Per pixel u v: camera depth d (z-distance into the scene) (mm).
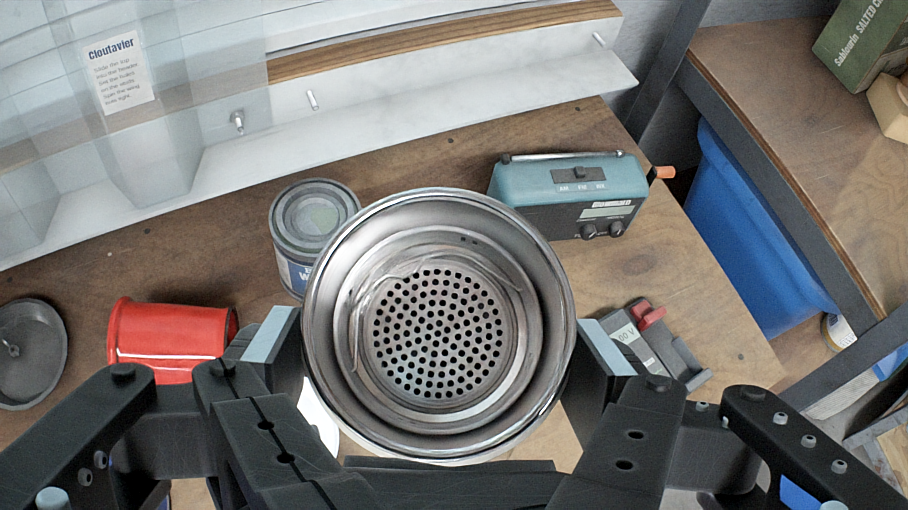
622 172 670
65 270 601
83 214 505
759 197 736
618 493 67
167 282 618
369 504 63
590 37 695
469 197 140
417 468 87
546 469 89
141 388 95
